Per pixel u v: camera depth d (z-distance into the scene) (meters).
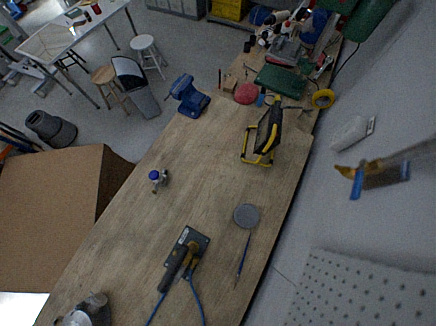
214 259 0.612
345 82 0.821
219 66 2.221
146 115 1.840
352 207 0.377
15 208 1.038
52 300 0.549
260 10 2.256
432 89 0.283
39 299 1.257
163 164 0.746
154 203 0.685
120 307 0.551
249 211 0.614
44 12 3.000
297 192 0.768
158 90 2.070
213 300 0.564
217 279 0.588
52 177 1.115
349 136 0.479
